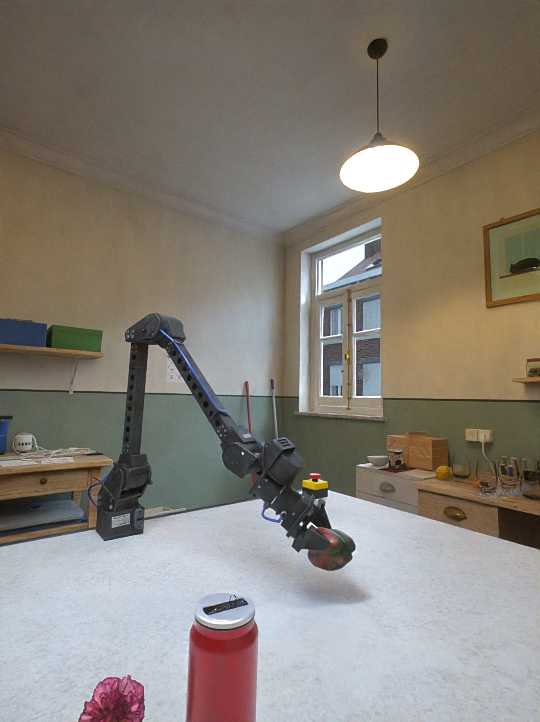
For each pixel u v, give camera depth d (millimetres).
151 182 2815
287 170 2629
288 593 686
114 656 511
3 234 2292
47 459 2007
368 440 2784
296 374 3475
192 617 605
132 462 944
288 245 3707
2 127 2254
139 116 2151
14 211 2336
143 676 475
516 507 1470
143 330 927
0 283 2267
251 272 3461
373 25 1600
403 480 2024
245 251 3434
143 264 2828
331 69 1817
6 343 2030
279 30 1631
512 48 1689
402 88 1919
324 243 3368
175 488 2869
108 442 2590
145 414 2763
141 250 2825
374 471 2174
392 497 2069
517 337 2061
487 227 2211
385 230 2813
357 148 2383
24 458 2005
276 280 3645
